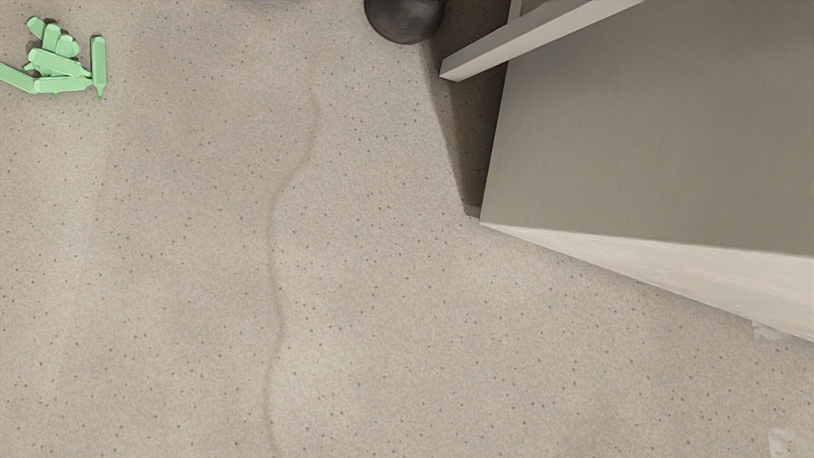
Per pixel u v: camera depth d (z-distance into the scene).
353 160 0.828
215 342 0.755
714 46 0.497
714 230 0.441
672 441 0.726
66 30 0.885
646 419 0.733
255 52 0.876
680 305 0.774
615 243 0.559
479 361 0.751
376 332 0.761
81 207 0.806
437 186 0.818
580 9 0.548
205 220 0.802
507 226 0.708
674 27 0.549
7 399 0.734
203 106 0.850
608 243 0.572
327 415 0.731
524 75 0.784
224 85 0.860
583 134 0.625
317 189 0.815
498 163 0.774
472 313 0.768
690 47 0.522
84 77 0.841
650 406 0.737
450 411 0.734
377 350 0.754
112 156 0.827
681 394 0.742
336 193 0.814
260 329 0.761
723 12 0.500
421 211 0.807
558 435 0.727
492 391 0.741
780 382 0.747
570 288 0.779
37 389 0.737
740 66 0.466
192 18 0.892
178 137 0.836
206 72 0.866
